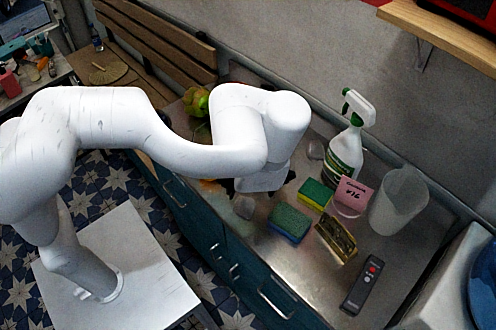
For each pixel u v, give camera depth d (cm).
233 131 38.9
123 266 83.9
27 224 44.9
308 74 85.5
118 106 35.1
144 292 79.2
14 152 27.5
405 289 62.0
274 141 45.3
